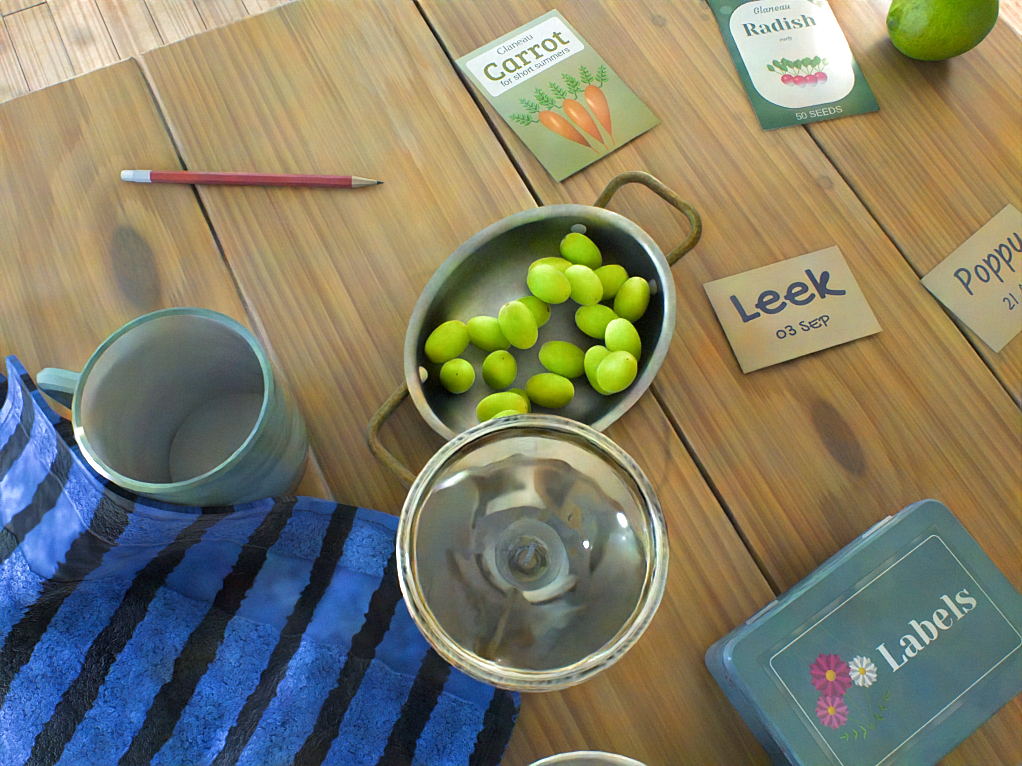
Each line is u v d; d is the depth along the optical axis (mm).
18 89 1398
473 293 454
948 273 471
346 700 370
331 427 427
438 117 501
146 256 460
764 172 495
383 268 462
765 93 514
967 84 527
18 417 374
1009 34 543
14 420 377
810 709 337
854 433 436
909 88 524
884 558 362
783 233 480
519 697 368
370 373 439
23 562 352
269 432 335
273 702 357
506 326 417
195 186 481
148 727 351
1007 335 458
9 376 371
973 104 521
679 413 437
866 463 430
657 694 385
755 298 460
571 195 484
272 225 470
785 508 420
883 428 438
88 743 348
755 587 404
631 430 432
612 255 461
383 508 412
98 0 1476
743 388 443
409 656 383
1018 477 430
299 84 507
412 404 433
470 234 472
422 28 527
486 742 370
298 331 446
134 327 341
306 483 416
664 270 433
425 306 421
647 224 479
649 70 521
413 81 511
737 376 446
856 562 360
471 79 511
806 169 497
